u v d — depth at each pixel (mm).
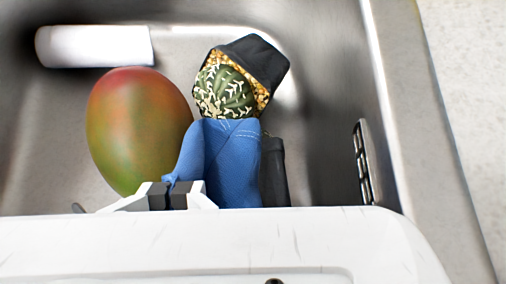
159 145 322
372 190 246
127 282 117
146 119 322
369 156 256
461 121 240
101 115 326
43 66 455
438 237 208
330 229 134
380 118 246
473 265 201
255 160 314
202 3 458
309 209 147
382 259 116
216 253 124
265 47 406
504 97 247
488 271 200
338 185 325
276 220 140
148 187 192
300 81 447
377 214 141
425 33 268
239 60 366
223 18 478
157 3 457
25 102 433
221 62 377
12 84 416
